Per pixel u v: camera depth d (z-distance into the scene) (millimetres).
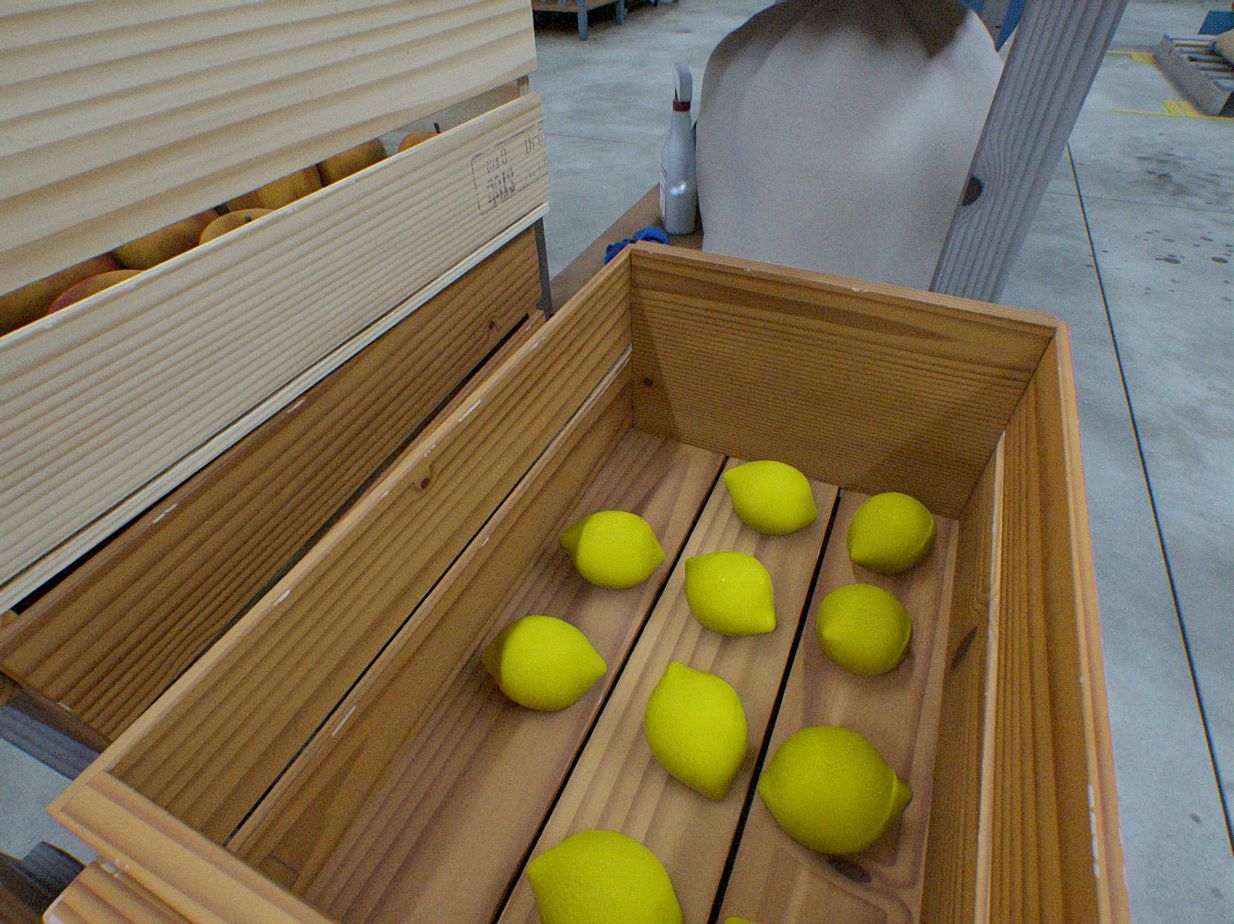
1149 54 3396
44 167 212
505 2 396
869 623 373
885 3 744
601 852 287
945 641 418
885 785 309
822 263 808
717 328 476
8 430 222
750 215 817
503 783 357
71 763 389
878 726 377
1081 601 238
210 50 249
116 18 218
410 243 379
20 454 228
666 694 346
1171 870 638
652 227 1144
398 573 313
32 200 211
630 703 391
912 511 436
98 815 185
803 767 315
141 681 290
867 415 469
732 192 862
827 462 513
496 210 448
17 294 306
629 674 406
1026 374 400
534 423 402
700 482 533
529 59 434
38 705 304
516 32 414
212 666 225
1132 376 1261
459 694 397
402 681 343
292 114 287
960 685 353
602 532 427
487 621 418
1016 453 383
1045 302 1482
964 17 758
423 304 420
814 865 324
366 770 334
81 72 214
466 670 410
